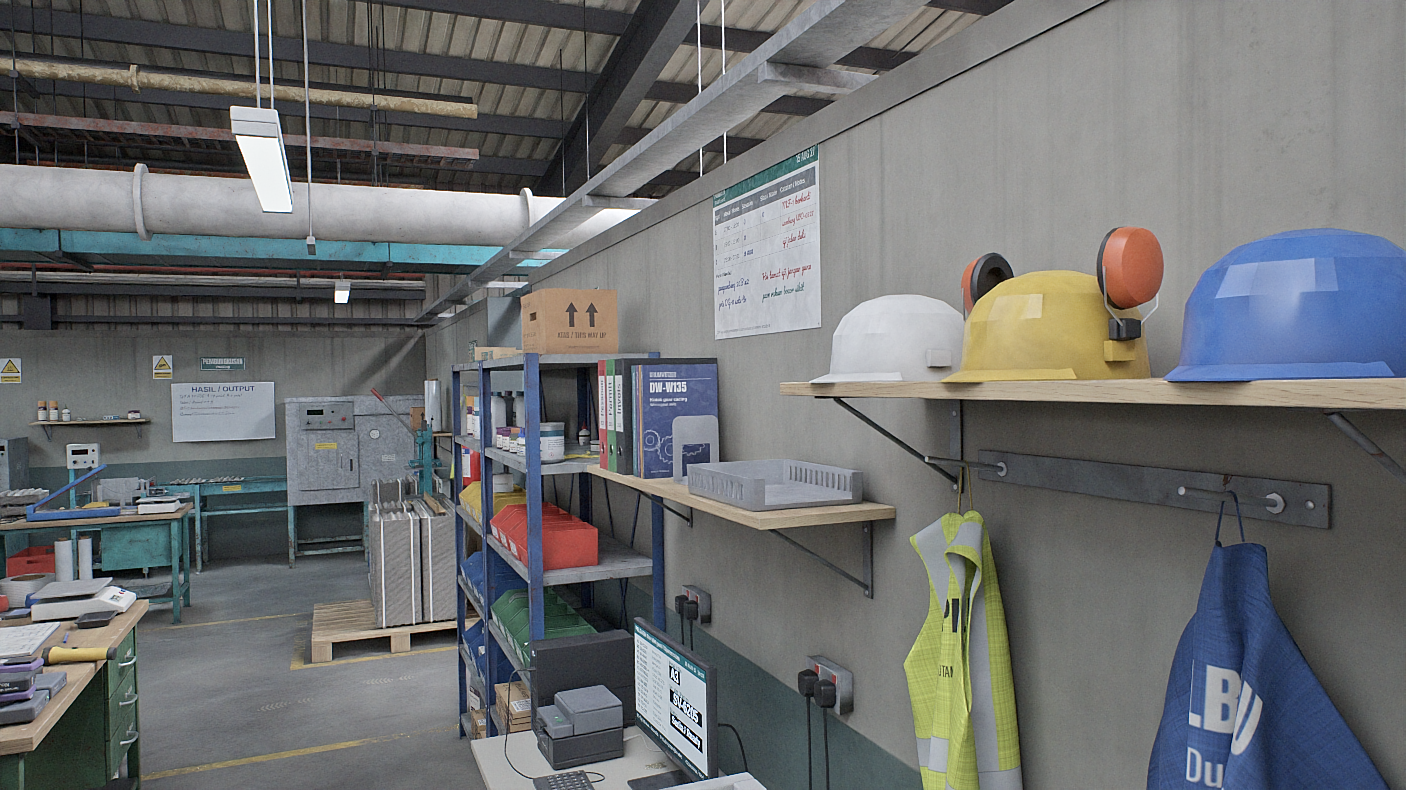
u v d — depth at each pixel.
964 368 1.159
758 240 2.311
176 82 5.746
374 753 4.437
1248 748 0.972
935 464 1.579
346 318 10.069
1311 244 0.805
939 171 1.629
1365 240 0.806
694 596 2.686
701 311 2.680
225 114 8.548
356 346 9.999
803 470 2.059
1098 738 1.321
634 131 9.502
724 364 2.533
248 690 5.391
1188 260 1.164
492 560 3.734
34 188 4.446
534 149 9.932
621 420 2.463
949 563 1.411
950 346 1.399
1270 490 1.064
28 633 3.279
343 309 10.177
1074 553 1.354
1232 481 1.109
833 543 2.004
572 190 9.420
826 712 1.952
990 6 7.508
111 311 9.371
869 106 1.823
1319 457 1.017
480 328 6.568
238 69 7.781
